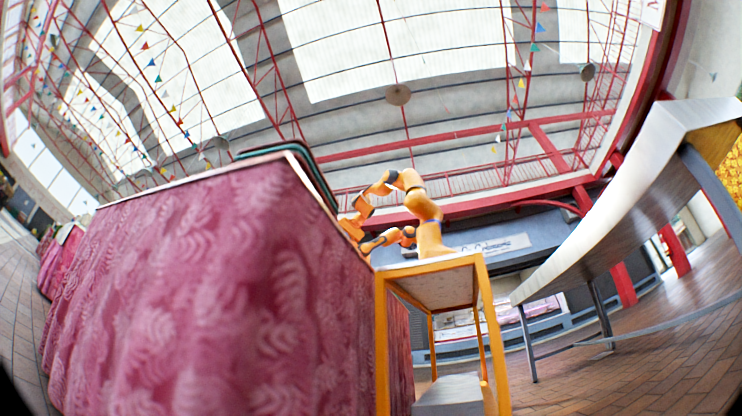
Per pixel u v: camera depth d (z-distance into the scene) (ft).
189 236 1.162
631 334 2.024
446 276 2.810
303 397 0.898
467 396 1.734
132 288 0.914
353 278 2.317
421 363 14.089
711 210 13.634
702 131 0.737
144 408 0.345
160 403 0.415
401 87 14.598
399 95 15.119
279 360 0.899
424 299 3.864
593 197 18.963
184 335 0.716
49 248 3.632
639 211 1.674
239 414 0.535
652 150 1.212
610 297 12.221
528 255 17.234
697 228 16.751
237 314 0.790
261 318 0.948
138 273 1.010
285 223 1.355
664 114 0.994
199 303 0.826
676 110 0.926
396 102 15.145
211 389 0.525
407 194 3.487
